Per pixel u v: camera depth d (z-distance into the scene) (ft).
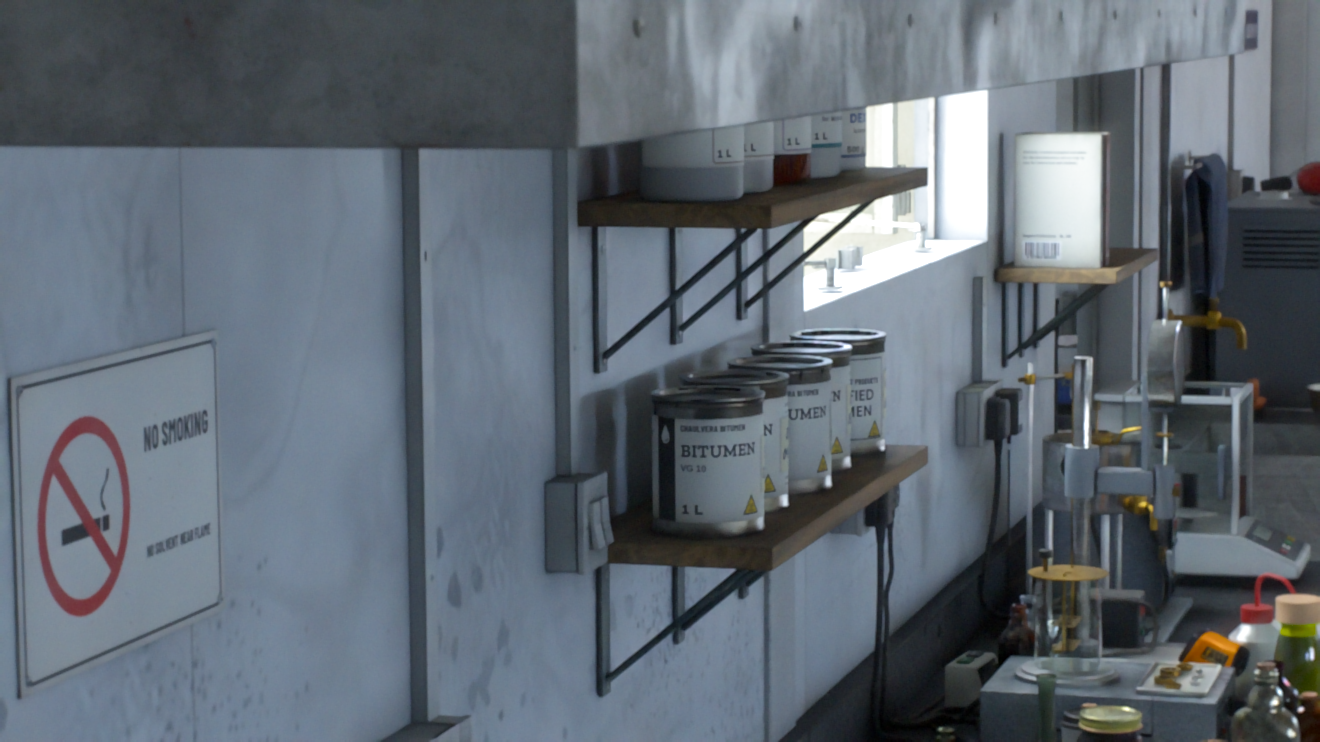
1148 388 14.042
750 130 9.947
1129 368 21.551
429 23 3.017
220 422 7.177
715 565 9.562
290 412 7.584
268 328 7.445
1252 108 28.627
